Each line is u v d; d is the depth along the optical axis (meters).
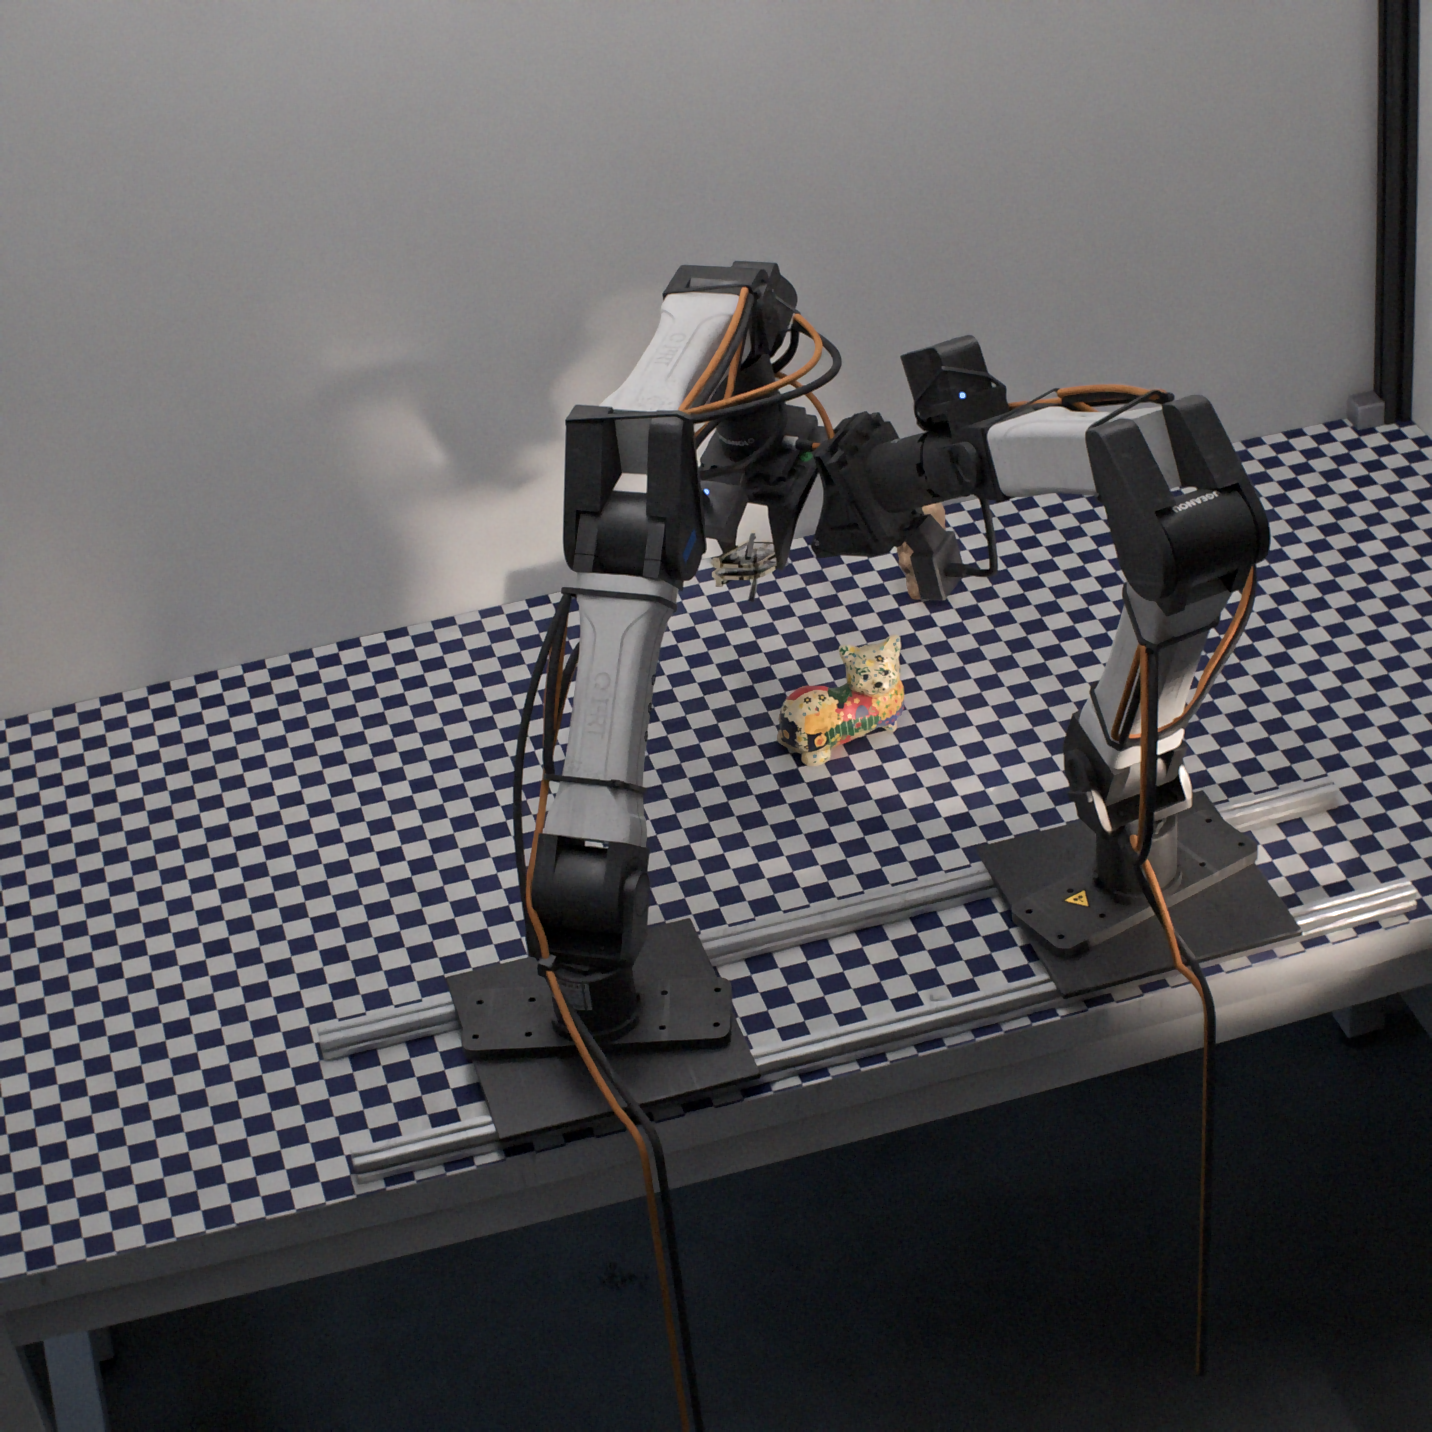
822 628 2.703
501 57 2.489
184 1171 2.178
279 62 2.435
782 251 2.664
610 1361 3.059
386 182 2.522
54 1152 2.206
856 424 2.377
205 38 2.405
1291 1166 3.203
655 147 2.574
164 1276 2.147
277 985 2.350
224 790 2.577
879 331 2.736
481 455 2.692
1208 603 2.075
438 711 2.648
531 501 2.732
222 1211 2.140
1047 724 2.550
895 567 2.777
